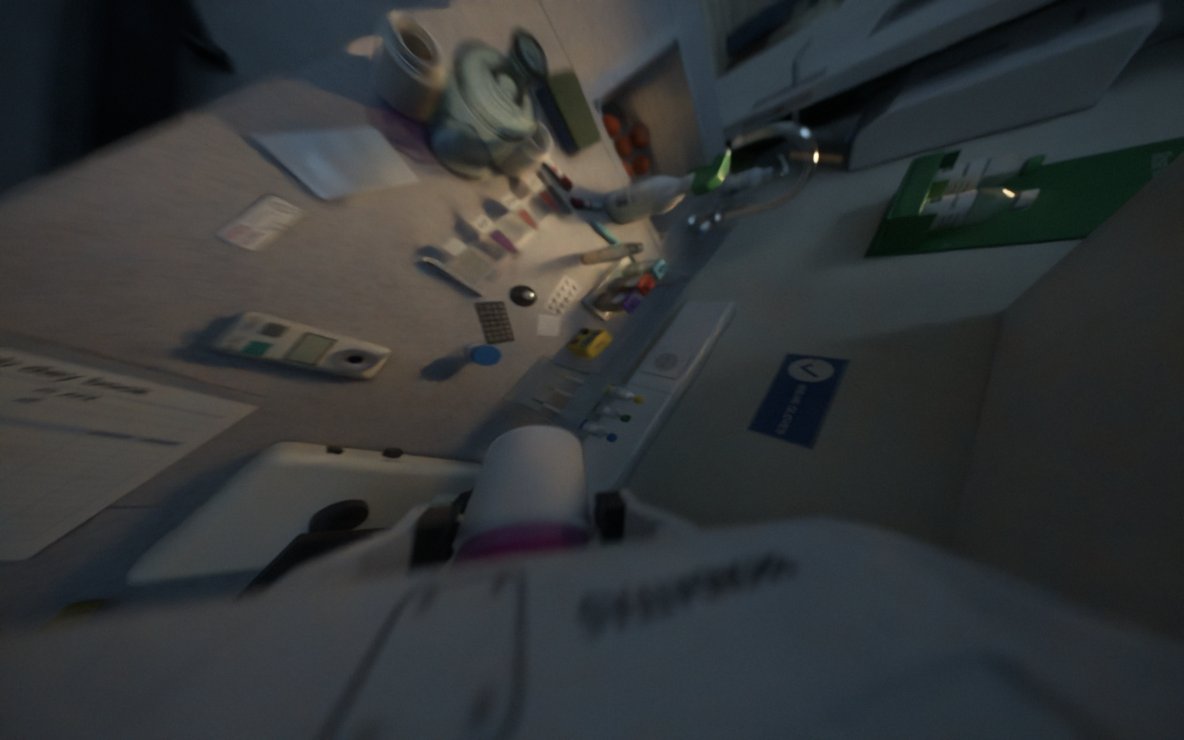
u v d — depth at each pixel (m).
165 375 0.224
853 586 0.051
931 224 0.405
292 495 0.268
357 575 0.058
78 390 0.200
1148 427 0.138
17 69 0.373
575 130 0.384
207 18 0.594
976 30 0.458
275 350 0.253
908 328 0.380
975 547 0.218
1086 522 0.147
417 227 0.315
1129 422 0.147
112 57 0.452
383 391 0.340
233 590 0.298
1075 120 0.458
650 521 0.087
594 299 0.545
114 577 0.240
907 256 0.452
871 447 0.318
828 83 0.582
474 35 0.299
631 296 0.491
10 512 0.196
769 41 1.697
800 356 0.430
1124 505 0.134
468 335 0.393
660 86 0.569
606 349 0.623
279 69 0.675
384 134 0.274
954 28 0.464
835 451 0.333
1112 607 0.122
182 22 0.490
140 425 0.223
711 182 0.376
